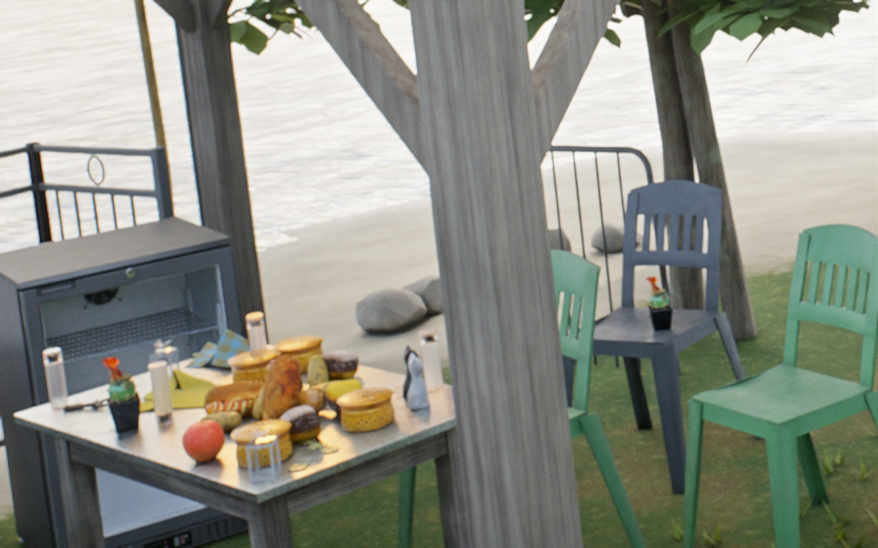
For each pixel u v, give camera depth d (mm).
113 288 5637
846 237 4936
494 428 2501
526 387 2504
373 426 3829
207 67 5885
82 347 5512
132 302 5594
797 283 5032
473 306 2491
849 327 4865
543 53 2637
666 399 5383
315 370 4153
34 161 6305
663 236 5811
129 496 5407
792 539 4555
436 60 2466
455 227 2491
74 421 4118
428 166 2506
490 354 2485
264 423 3736
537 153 2527
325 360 4199
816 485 5181
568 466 2570
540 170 2531
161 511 5360
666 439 5388
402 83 2582
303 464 3648
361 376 4248
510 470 2494
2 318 5266
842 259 4934
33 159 6302
